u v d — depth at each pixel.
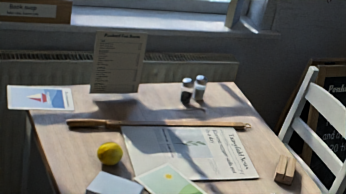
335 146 2.637
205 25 2.389
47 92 1.780
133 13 2.281
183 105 1.952
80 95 1.822
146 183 1.573
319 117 2.515
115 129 1.736
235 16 2.436
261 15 2.502
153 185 1.576
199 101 2.002
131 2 2.297
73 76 2.100
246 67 2.623
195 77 2.375
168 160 1.681
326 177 2.675
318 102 2.104
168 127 1.808
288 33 2.634
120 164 1.616
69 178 1.511
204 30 2.351
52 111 1.715
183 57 2.332
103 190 1.476
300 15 2.611
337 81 2.501
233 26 2.464
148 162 1.647
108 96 1.863
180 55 2.344
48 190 1.926
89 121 1.695
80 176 1.529
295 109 2.181
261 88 2.738
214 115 1.959
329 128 2.574
